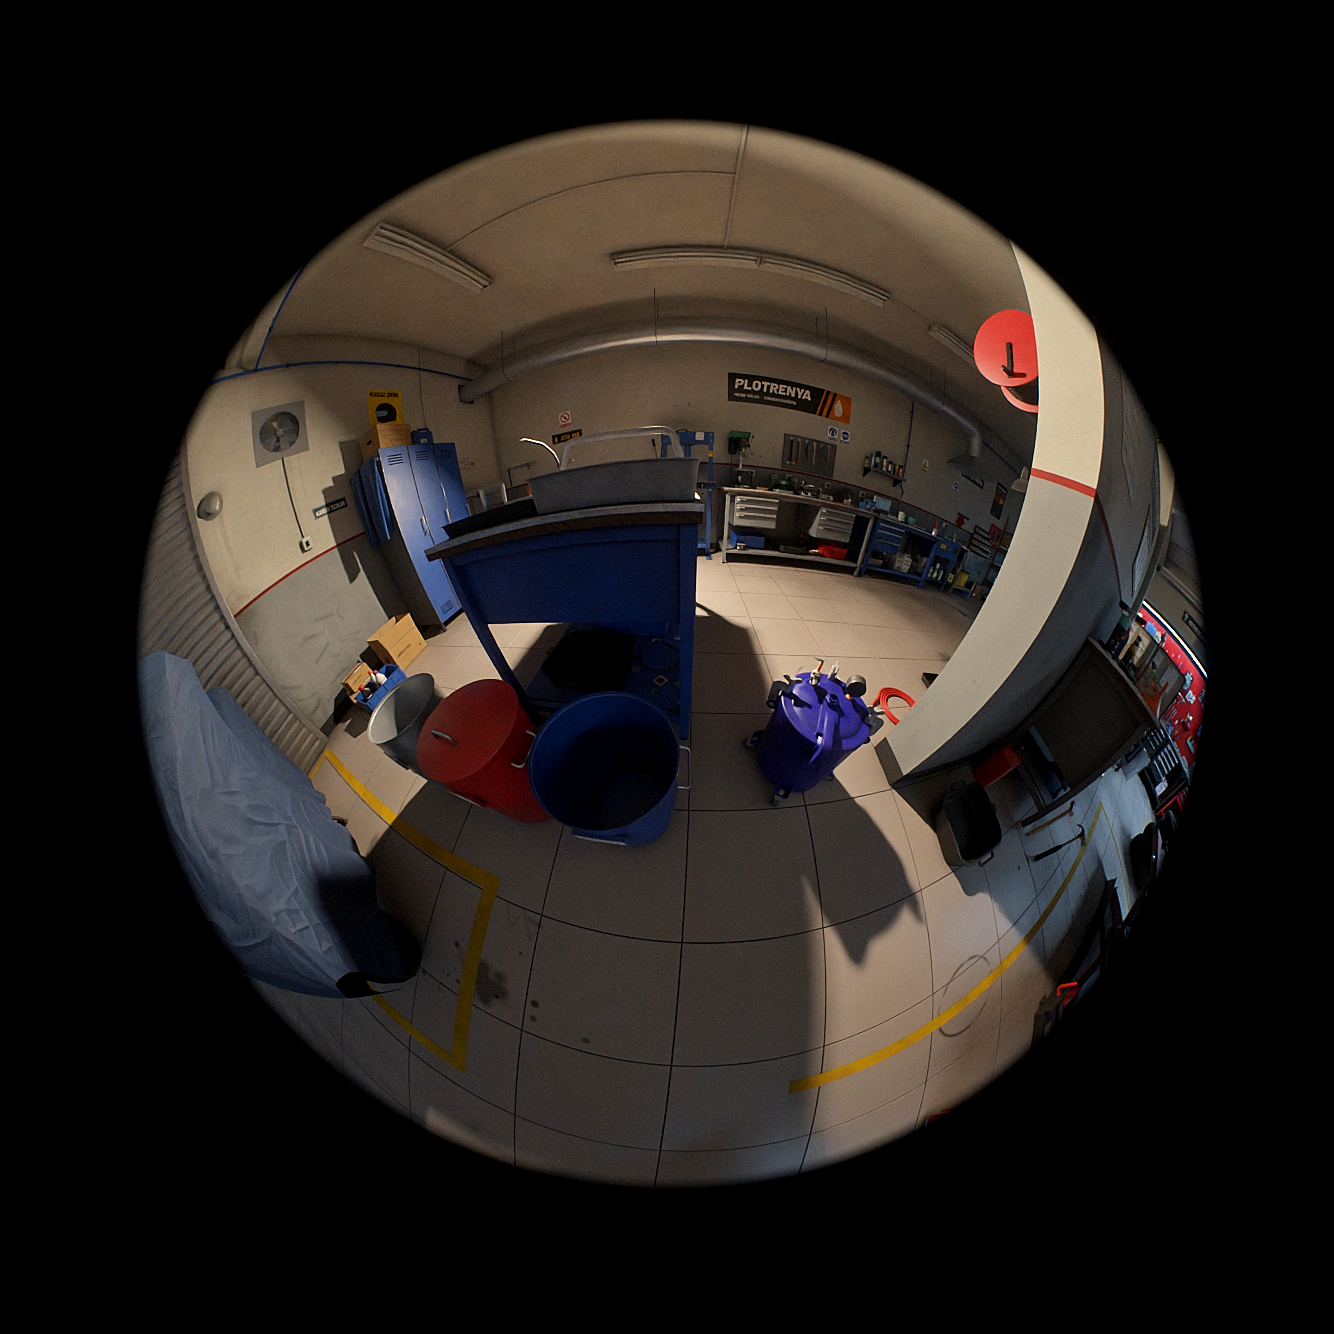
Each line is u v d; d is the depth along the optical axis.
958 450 1.393
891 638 1.528
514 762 0.506
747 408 1.975
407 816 0.567
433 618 1.668
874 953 0.246
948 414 0.920
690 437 2.071
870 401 1.512
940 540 1.994
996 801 0.429
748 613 1.799
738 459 2.427
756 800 0.761
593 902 0.496
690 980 0.308
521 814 0.593
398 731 0.587
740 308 0.960
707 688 1.210
